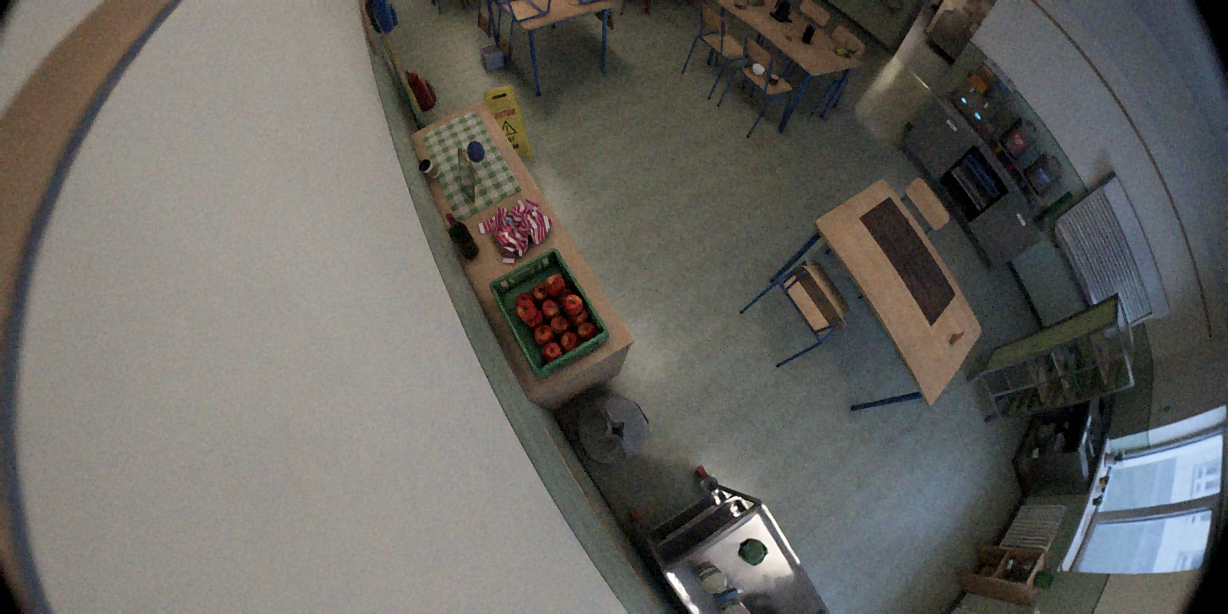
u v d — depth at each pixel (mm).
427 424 375
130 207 78
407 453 292
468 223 1634
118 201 70
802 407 2197
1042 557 959
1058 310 2093
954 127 2323
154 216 96
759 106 3142
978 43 1868
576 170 2793
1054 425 1726
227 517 86
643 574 1407
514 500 508
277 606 80
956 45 3804
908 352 1551
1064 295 1978
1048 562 953
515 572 340
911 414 2154
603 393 2226
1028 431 1980
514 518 456
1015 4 1233
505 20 3634
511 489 529
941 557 1717
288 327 206
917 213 2797
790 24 2573
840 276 2531
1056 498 1332
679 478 2052
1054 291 2105
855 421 2154
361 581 141
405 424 322
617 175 2782
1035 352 1548
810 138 3028
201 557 61
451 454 391
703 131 2979
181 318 106
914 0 2972
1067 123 1355
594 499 1528
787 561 1204
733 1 2656
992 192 2249
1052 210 1822
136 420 60
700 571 1182
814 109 3079
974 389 2199
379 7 2057
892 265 1725
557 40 3447
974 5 3112
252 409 137
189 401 94
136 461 53
